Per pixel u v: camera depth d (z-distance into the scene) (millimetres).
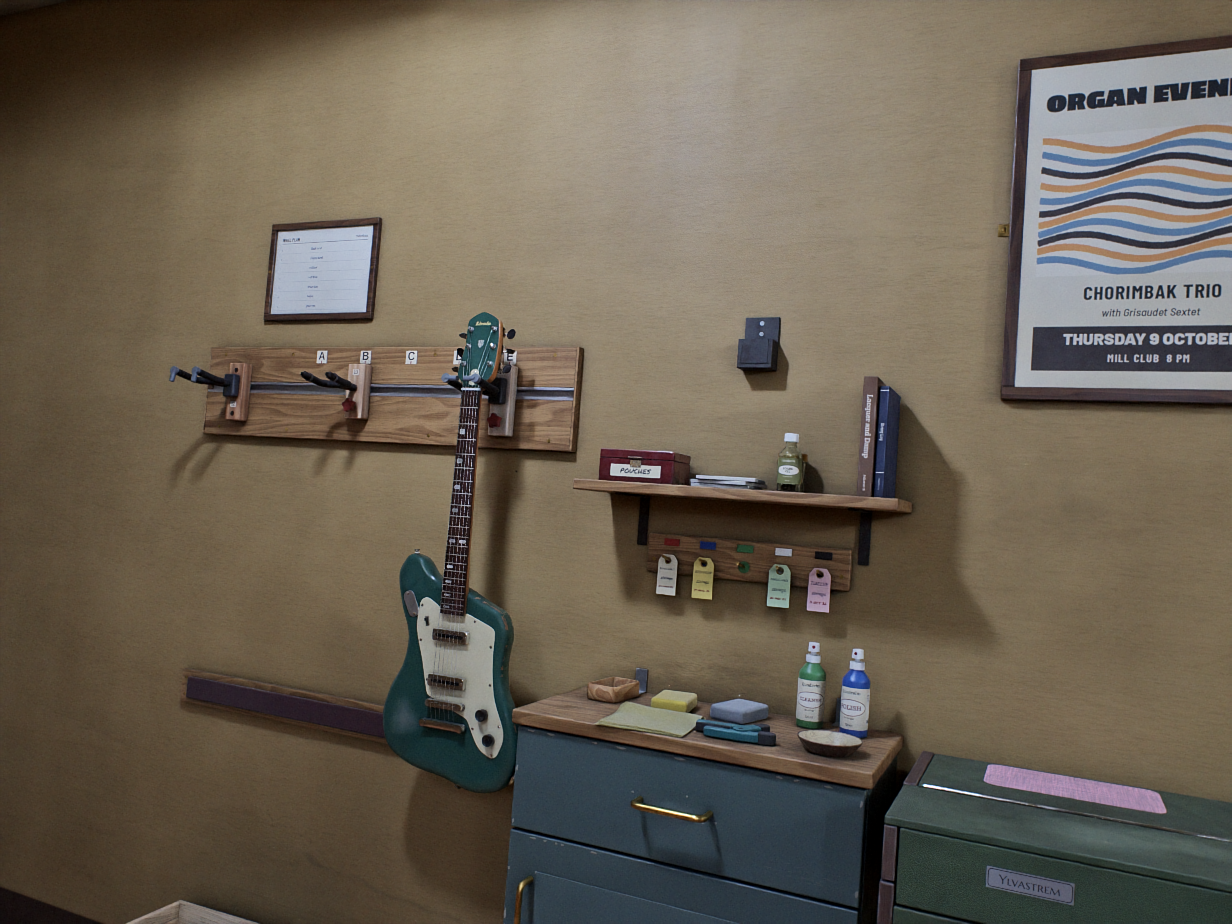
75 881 2509
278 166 2413
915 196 1761
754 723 1687
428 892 2069
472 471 1912
